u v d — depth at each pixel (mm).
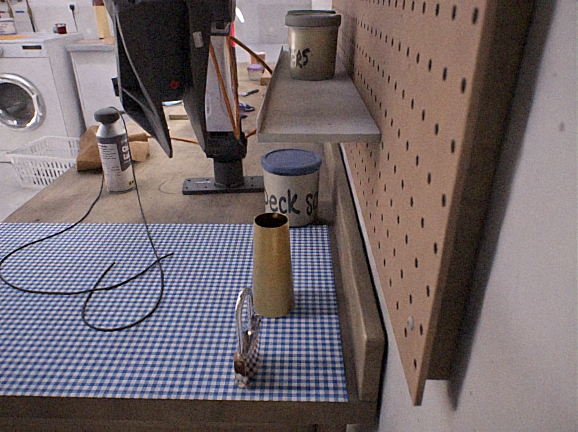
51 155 3601
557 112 148
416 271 242
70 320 578
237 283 649
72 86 3598
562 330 145
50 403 476
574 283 139
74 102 3632
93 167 1057
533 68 164
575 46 139
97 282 647
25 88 3305
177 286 643
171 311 593
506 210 185
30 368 504
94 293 629
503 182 188
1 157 3620
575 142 139
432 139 214
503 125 182
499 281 191
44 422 607
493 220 198
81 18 3812
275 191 769
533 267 163
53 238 768
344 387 479
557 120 148
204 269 681
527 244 168
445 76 195
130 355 522
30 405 478
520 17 163
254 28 3817
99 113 868
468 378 225
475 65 162
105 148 891
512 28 165
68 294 625
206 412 476
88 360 515
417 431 321
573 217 139
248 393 472
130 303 609
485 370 205
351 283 537
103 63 3439
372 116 393
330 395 469
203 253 723
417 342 239
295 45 535
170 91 427
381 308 467
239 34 3843
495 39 167
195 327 565
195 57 382
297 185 755
